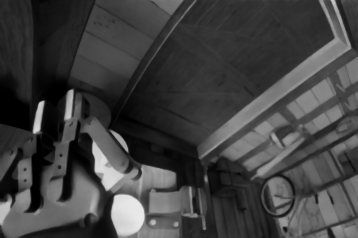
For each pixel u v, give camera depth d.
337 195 2.416
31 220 0.089
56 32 0.664
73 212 0.095
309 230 2.545
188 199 0.581
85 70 1.014
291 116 1.728
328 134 2.372
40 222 0.090
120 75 1.127
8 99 0.493
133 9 0.806
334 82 1.429
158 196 0.567
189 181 1.958
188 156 2.142
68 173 0.101
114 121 1.460
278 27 1.229
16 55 0.401
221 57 1.354
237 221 2.216
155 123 1.838
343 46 1.290
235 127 1.939
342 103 1.689
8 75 0.435
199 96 1.642
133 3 0.780
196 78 1.494
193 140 2.215
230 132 1.973
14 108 0.526
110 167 0.115
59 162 0.100
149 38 0.973
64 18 0.674
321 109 1.792
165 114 1.737
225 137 2.008
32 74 0.456
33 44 0.393
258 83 1.668
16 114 0.548
